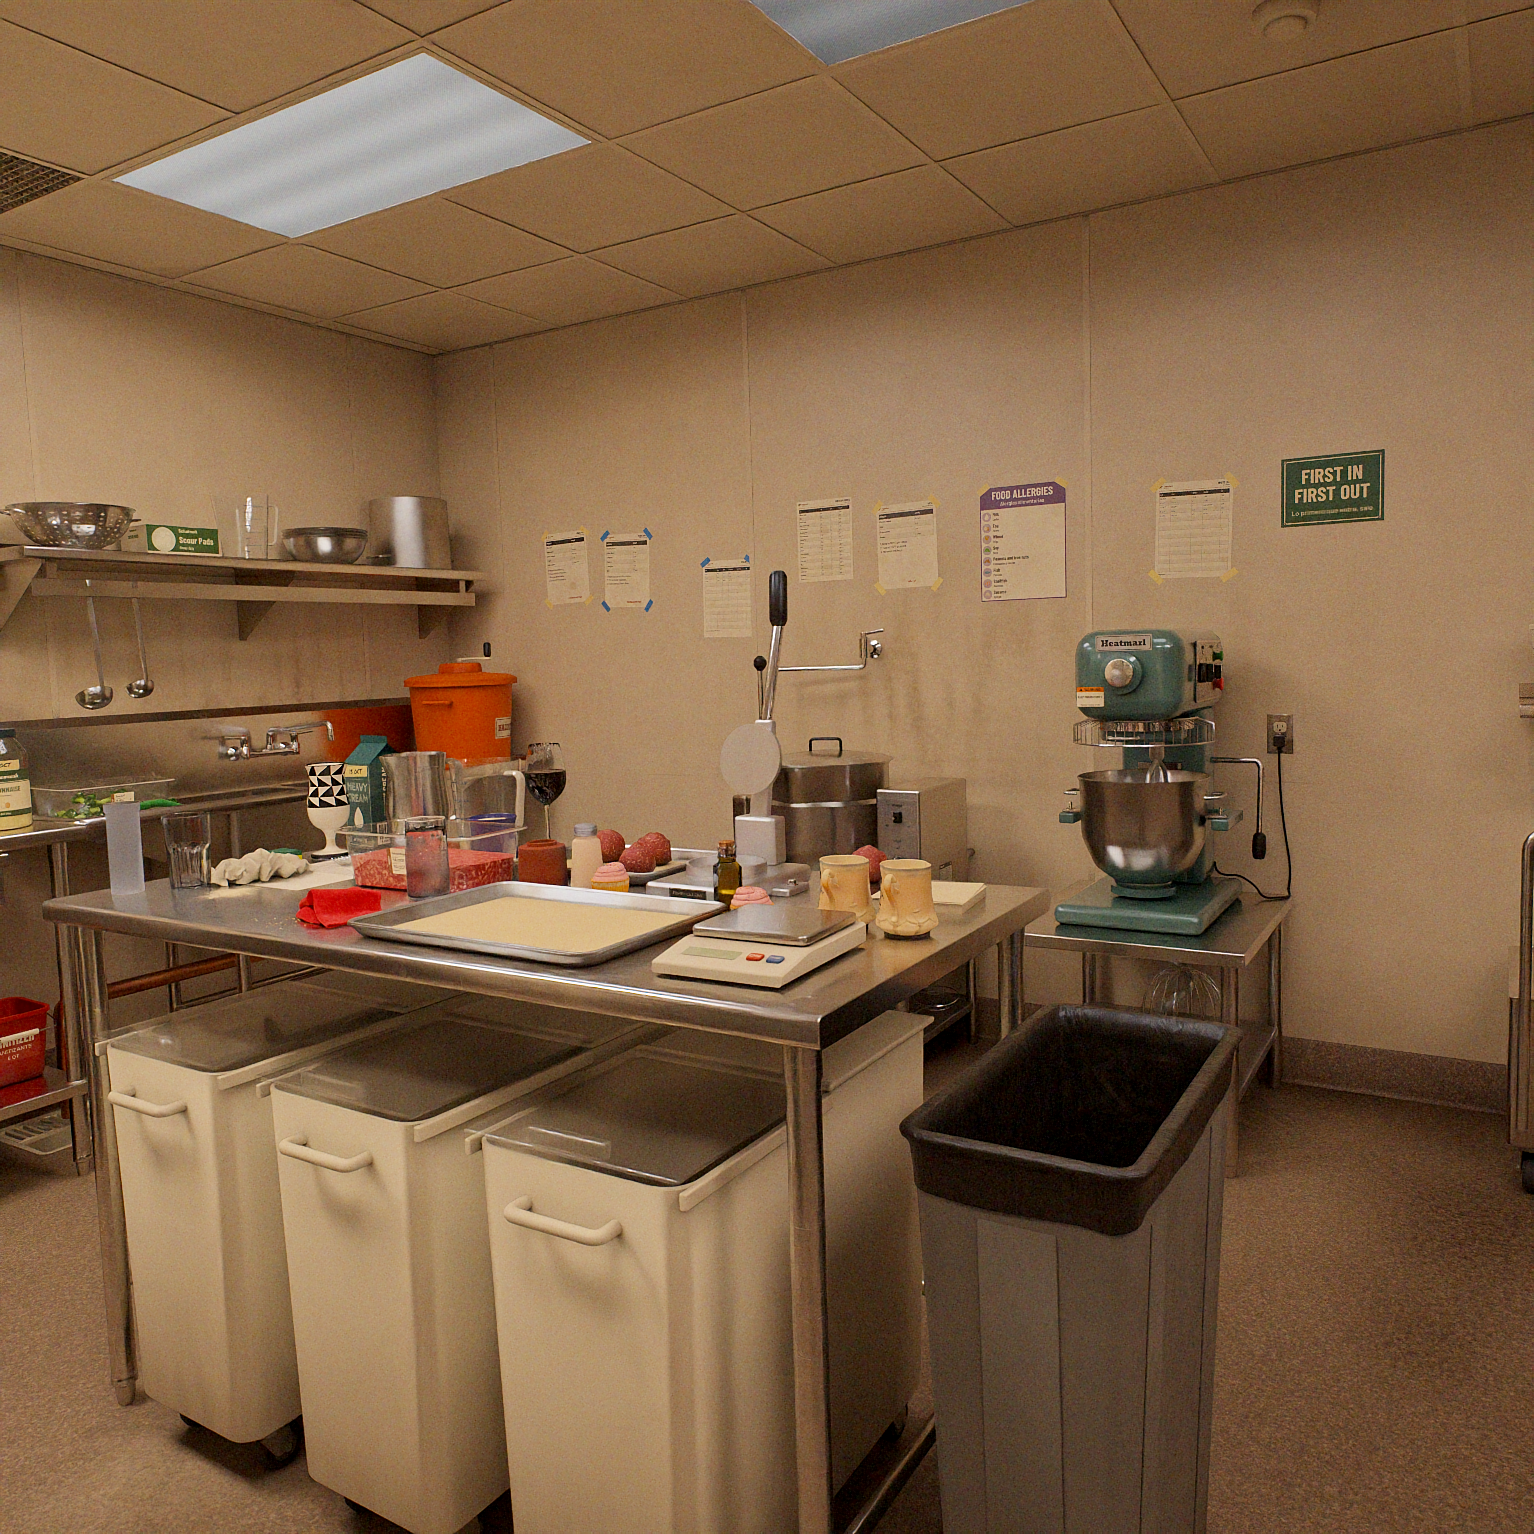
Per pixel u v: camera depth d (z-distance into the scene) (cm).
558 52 255.5
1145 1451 132.2
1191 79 277.0
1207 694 319.0
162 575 405.6
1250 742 350.0
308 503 454.5
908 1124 135.9
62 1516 186.2
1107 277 359.5
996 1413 133.4
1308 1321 228.5
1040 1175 126.6
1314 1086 347.4
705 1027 134.2
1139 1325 127.4
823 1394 135.3
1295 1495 182.3
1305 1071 349.1
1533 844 263.4
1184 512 353.7
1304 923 346.6
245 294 414.0
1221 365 345.1
